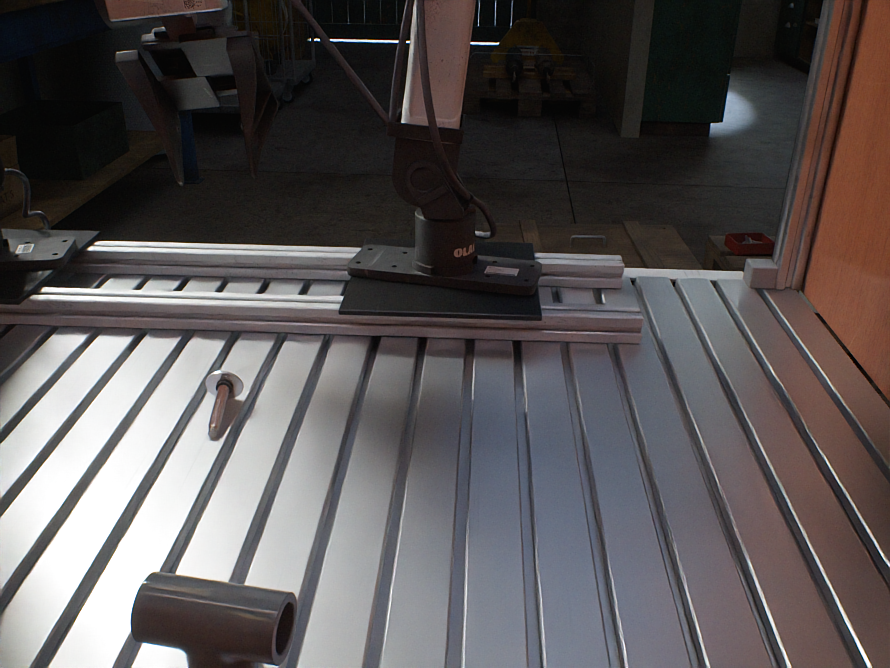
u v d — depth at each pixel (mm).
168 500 600
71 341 816
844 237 837
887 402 2143
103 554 556
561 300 918
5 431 683
